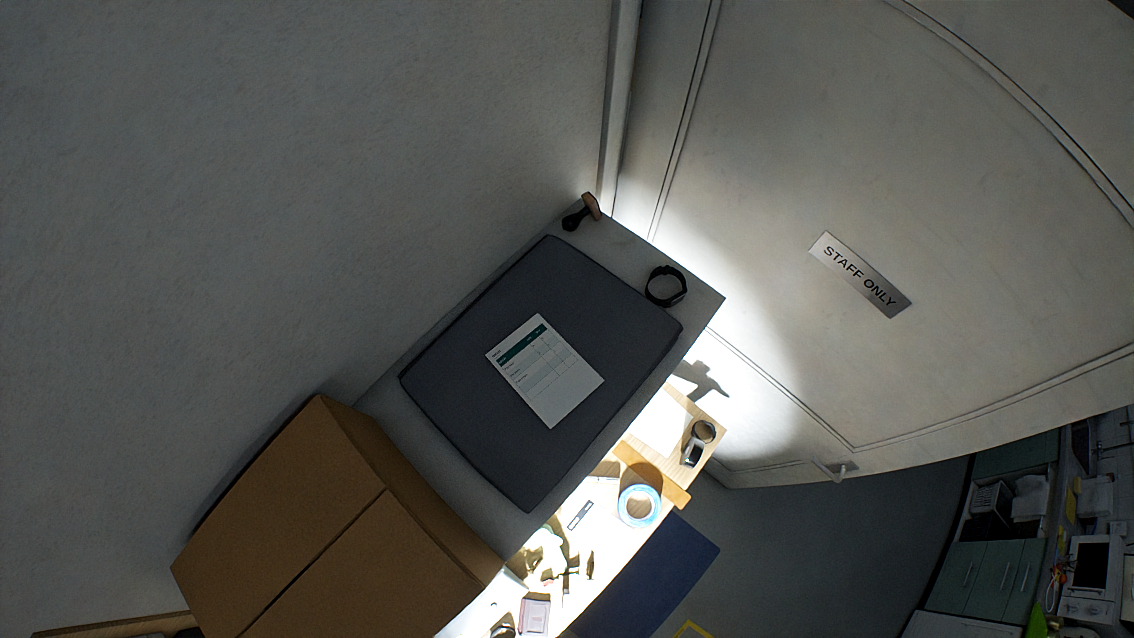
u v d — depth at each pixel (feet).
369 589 0.997
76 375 0.489
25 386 0.336
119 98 0.344
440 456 1.665
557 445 1.622
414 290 1.649
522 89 1.331
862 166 1.260
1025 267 0.781
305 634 0.893
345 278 1.268
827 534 5.114
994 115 0.613
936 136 0.883
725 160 1.840
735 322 2.774
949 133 0.825
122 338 0.608
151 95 0.407
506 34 1.077
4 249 0.227
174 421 0.882
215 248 0.773
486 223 1.761
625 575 5.132
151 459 0.830
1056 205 0.541
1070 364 0.678
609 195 2.538
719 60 1.420
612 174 2.354
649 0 1.370
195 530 1.163
